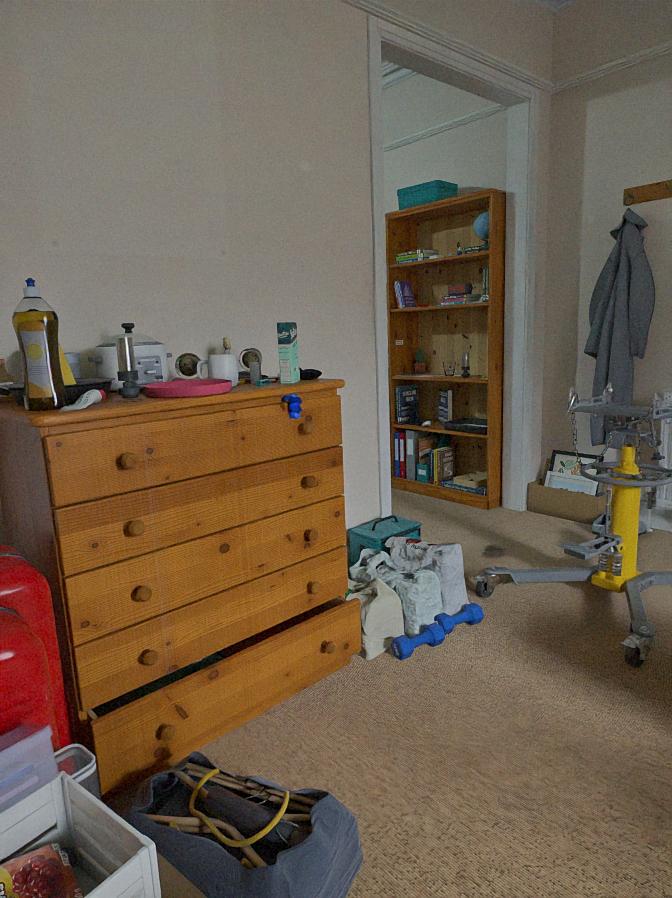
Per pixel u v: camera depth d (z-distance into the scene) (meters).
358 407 2.514
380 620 2.007
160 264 1.865
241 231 2.043
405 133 3.956
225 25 1.915
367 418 2.558
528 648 2.020
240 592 1.615
